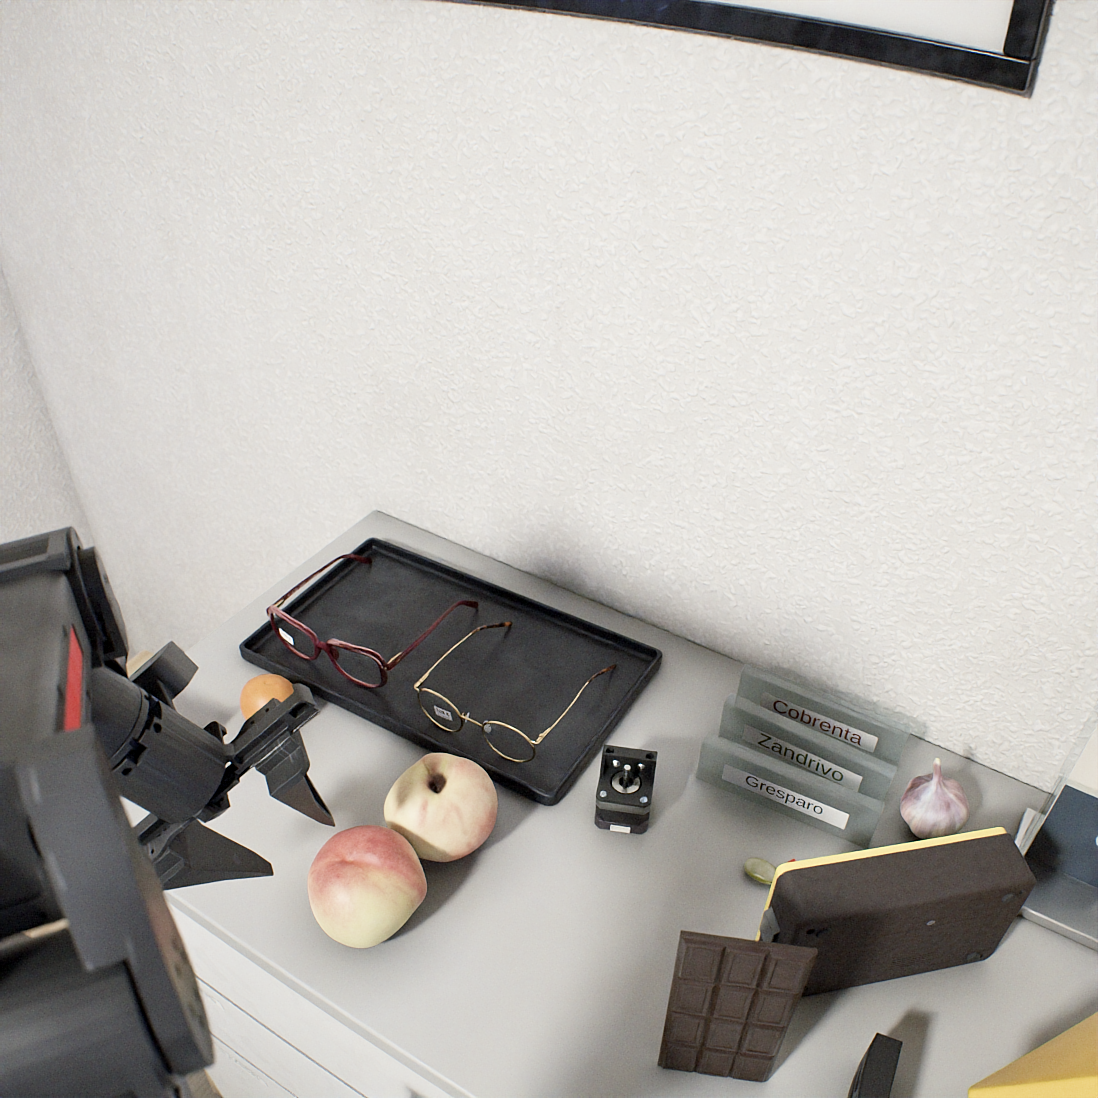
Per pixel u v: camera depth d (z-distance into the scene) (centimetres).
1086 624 71.2
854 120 59.1
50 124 99.5
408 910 67.8
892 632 81.4
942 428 68.5
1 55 96.9
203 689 87.7
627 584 94.8
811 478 76.9
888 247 62.9
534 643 92.8
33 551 45.0
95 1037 27.3
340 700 85.5
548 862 75.6
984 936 66.8
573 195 73.0
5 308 124.2
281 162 86.0
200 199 94.3
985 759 83.9
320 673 89.1
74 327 120.2
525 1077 63.2
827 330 68.8
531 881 74.3
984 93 54.2
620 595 96.2
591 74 66.3
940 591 76.6
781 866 63.5
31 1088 26.7
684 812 79.5
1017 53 50.4
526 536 98.4
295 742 57.6
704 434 79.9
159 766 52.9
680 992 55.8
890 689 85.1
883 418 70.5
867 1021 66.6
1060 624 72.4
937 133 57.0
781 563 83.4
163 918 30.5
